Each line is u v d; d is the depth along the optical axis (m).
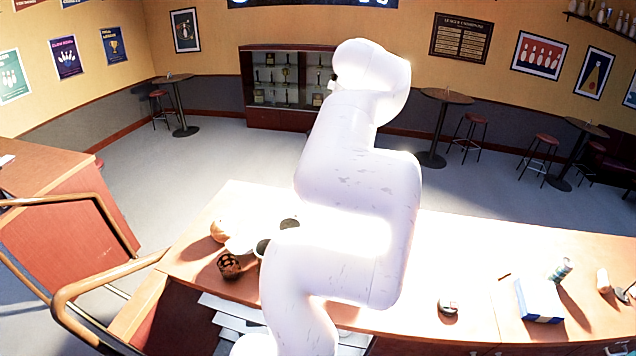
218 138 4.107
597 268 0.785
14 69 1.967
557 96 3.279
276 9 3.599
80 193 1.389
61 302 0.449
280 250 0.278
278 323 0.241
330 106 0.306
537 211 2.692
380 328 0.675
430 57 3.547
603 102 3.033
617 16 2.235
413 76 3.779
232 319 1.087
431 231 1.021
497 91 3.552
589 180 3.387
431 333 0.654
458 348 0.666
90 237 1.526
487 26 3.053
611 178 3.203
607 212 2.640
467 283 0.798
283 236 0.295
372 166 0.241
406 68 0.393
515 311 0.686
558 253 0.882
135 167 3.266
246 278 0.807
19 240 0.968
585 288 0.715
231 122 4.731
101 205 1.574
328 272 0.263
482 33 3.131
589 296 0.682
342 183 0.242
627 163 3.159
